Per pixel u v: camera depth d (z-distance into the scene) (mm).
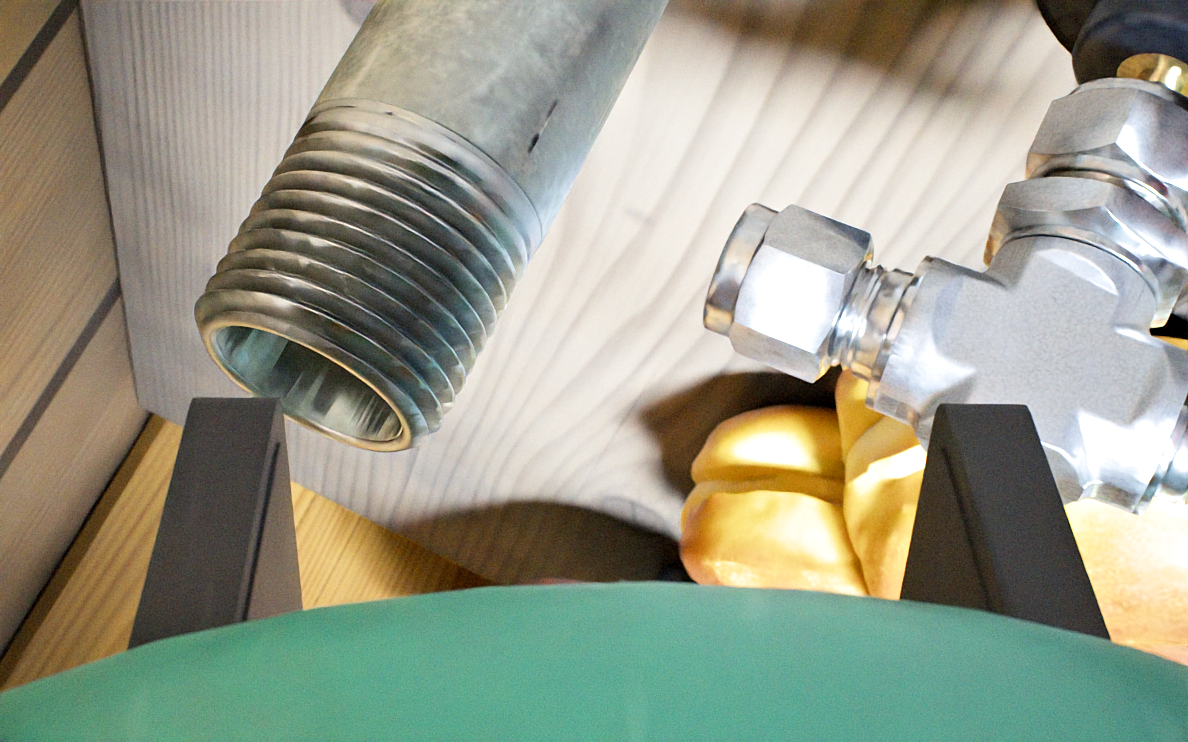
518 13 137
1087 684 53
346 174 131
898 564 272
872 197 269
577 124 140
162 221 397
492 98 134
